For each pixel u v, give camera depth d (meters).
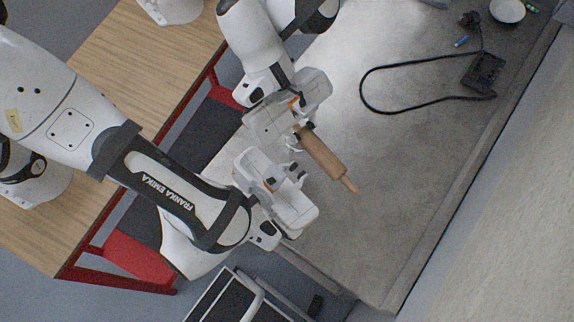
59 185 0.955
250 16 0.645
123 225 1.633
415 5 1.219
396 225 0.951
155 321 1.716
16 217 0.948
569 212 0.381
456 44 1.142
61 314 1.738
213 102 1.854
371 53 1.152
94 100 0.464
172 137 2.067
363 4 1.226
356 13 1.213
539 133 0.640
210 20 1.171
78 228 0.933
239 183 0.773
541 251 0.386
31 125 0.424
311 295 1.740
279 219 0.728
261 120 0.752
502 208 0.582
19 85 0.405
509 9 1.192
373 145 1.036
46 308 1.750
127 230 1.624
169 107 1.057
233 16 0.639
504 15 1.184
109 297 1.761
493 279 0.453
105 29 1.169
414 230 0.945
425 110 1.073
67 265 0.920
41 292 1.777
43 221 0.942
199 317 1.504
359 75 1.123
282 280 1.769
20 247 0.919
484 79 1.068
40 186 0.916
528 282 0.372
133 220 1.640
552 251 0.366
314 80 0.782
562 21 0.892
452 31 1.175
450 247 0.727
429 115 1.067
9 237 0.929
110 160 0.449
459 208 0.861
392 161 1.017
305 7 0.635
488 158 0.899
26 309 1.750
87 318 1.729
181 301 1.745
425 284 0.732
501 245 0.495
